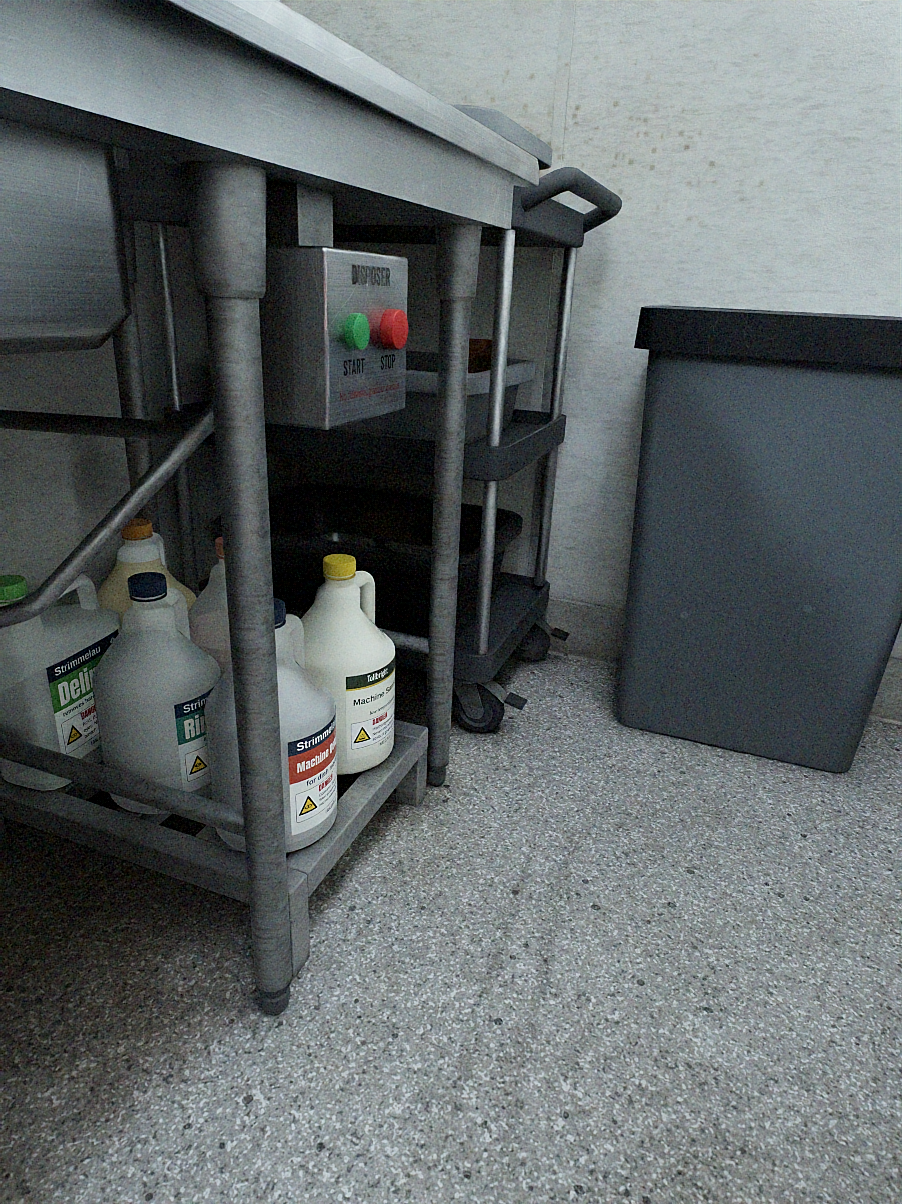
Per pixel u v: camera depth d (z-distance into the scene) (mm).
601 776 1340
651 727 1476
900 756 1443
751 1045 867
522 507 1707
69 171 475
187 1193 702
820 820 1253
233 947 963
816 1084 827
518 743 1427
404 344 742
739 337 1152
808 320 1113
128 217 1137
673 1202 713
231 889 908
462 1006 898
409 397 1271
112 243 515
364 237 1438
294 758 884
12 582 945
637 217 1431
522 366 1423
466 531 1696
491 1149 750
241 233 561
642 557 1357
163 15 435
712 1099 807
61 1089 786
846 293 1353
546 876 1104
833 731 1347
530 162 963
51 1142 738
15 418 886
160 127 447
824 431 1174
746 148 1334
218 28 432
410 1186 716
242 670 701
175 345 1377
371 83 587
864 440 1159
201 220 555
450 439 1064
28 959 932
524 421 1606
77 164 479
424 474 1769
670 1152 755
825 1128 783
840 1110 802
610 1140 763
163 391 1462
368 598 1111
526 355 1592
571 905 1054
